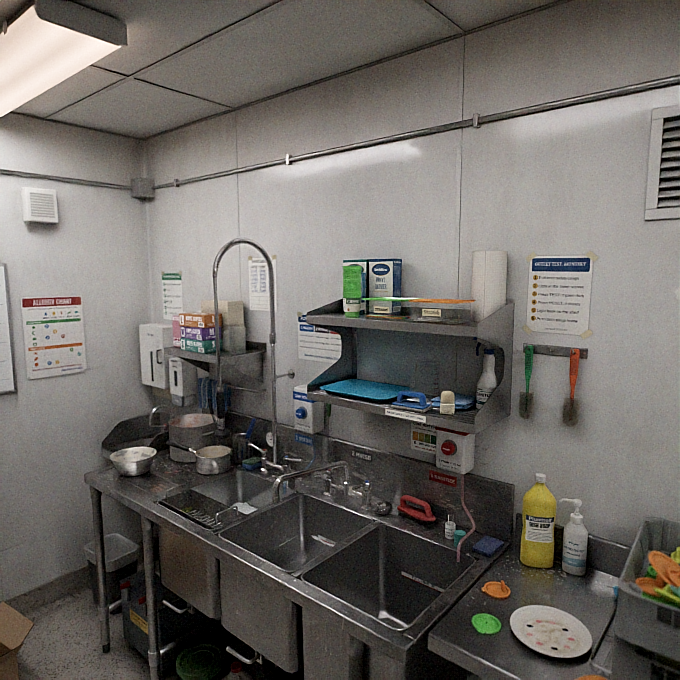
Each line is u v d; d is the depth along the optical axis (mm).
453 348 1886
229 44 1815
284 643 1668
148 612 2169
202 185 2759
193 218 2840
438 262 1893
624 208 1488
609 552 1588
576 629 1343
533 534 1625
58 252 2770
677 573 1208
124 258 3053
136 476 2410
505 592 1505
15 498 2702
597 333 1567
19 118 2581
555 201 1608
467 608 1440
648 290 1469
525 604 1456
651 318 1471
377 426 2152
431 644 1336
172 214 2967
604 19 1474
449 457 1846
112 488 2262
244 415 2674
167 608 2338
